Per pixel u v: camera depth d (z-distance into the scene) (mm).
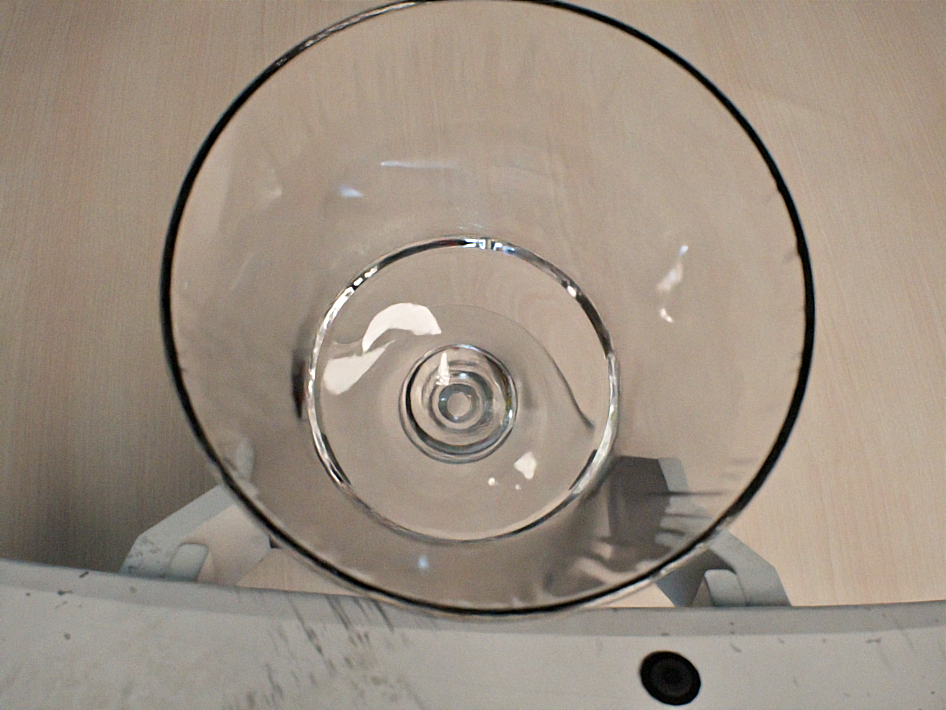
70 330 323
